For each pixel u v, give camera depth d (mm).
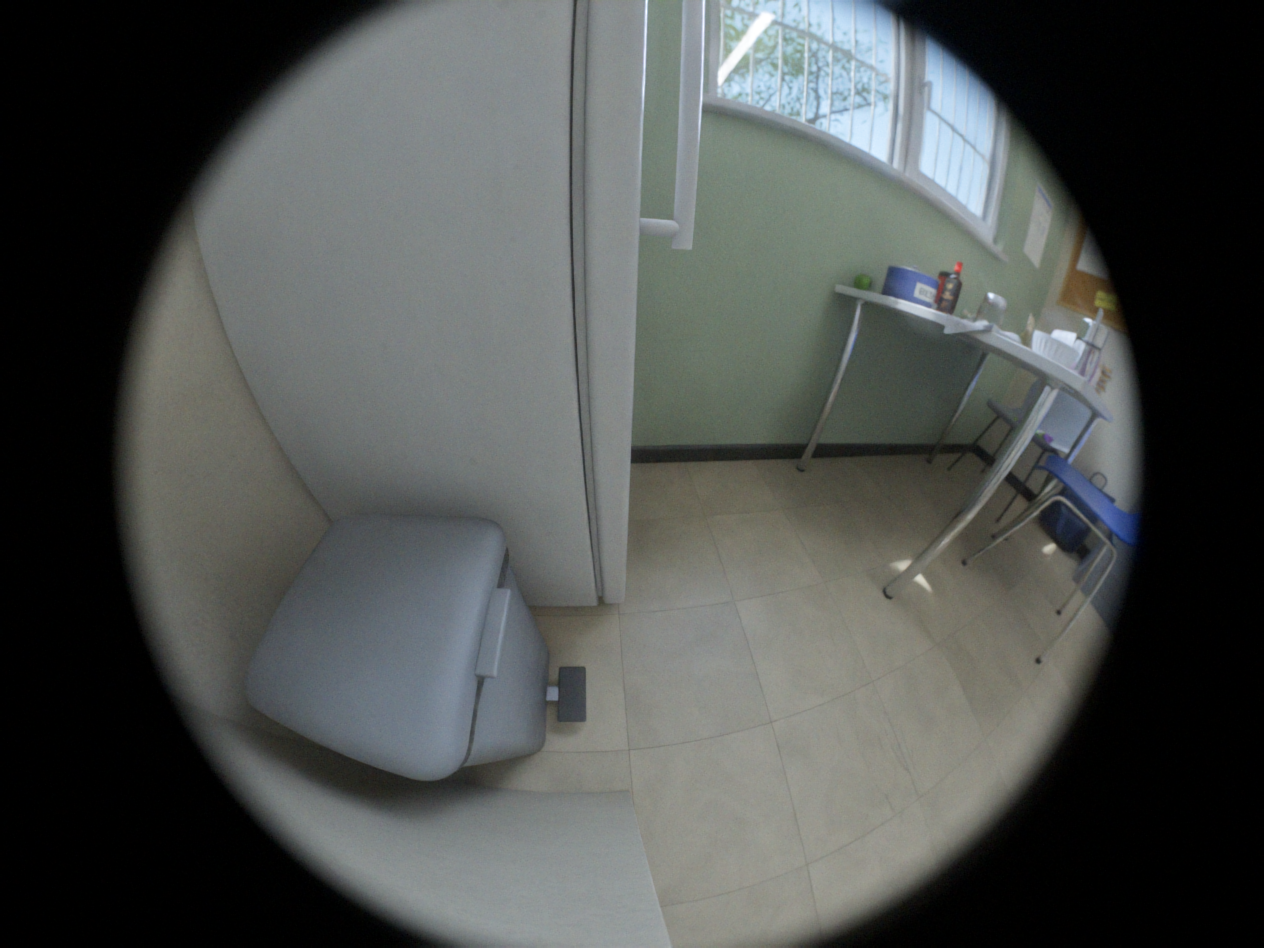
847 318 804
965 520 408
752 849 231
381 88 89
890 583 616
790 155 499
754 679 502
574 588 557
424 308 227
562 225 202
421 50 76
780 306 784
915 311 466
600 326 263
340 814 72
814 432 989
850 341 759
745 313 798
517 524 424
